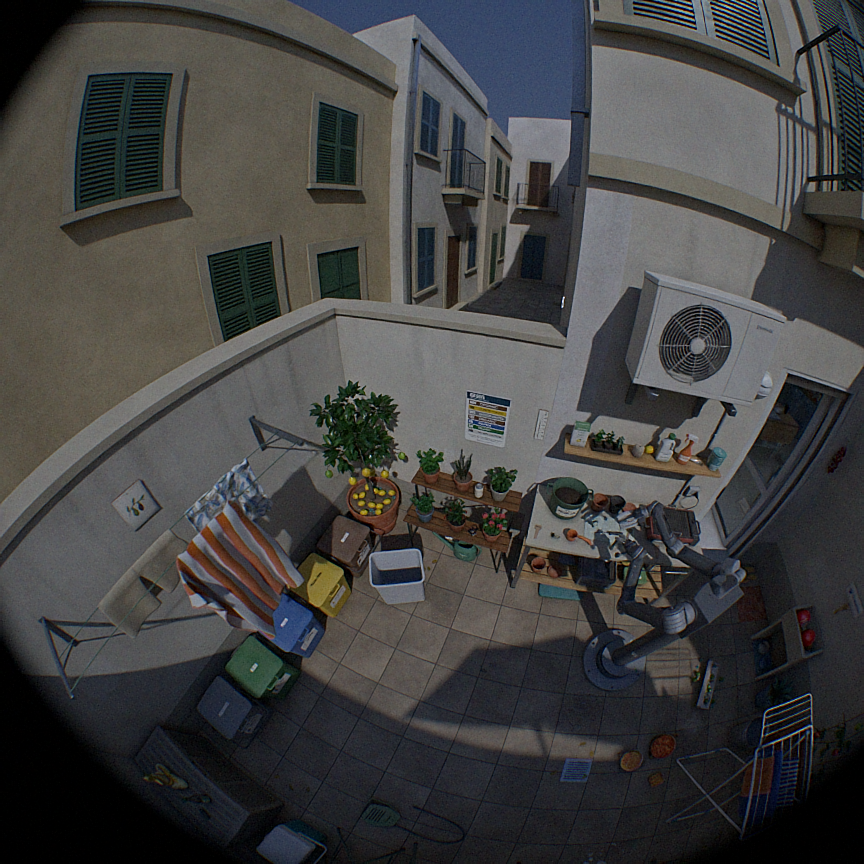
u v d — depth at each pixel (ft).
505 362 6.131
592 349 5.443
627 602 4.127
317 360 6.618
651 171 3.588
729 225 3.578
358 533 7.103
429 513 7.511
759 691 2.485
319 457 7.161
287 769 1.740
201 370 3.762
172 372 3.630
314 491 7.055
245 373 4.656
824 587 2.946
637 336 4.377
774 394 4.424
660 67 2.661
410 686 4.550
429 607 6.573
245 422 4.774
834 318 3.189
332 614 5.732
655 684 4.067
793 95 1.681
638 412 5.686
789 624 3.067
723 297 3.251
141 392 3.002
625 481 6.541
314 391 6.686
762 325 3.160
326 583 5.659
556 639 5.746
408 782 2.236
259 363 4.957
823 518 4.109
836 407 4.007
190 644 2.664
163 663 1.831
